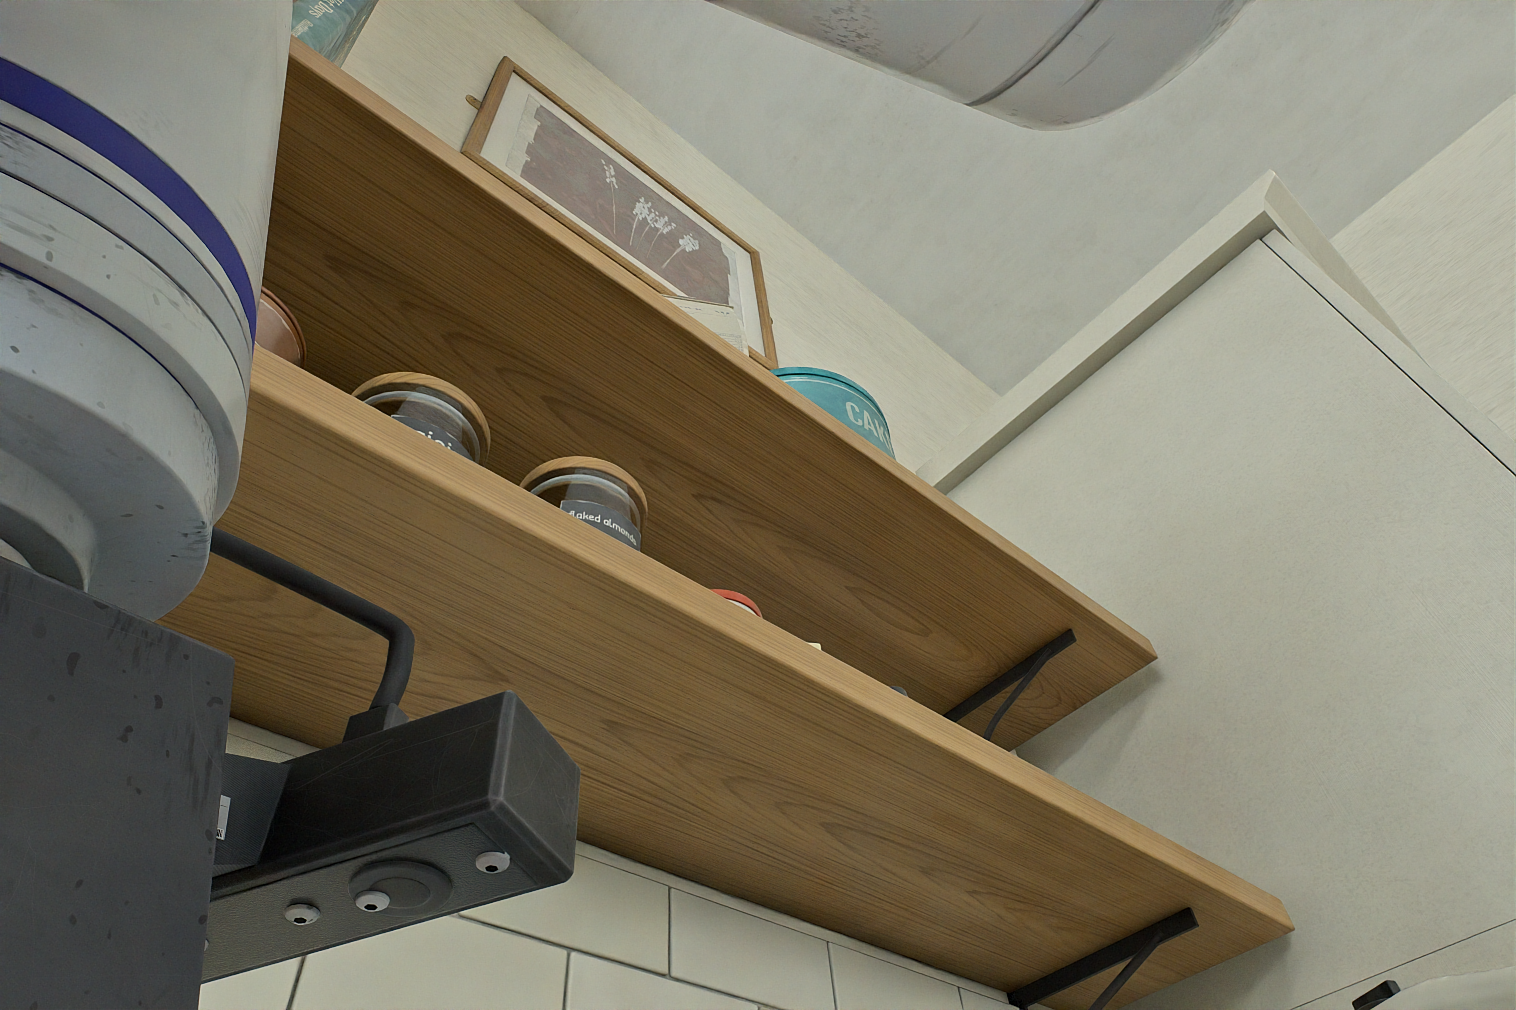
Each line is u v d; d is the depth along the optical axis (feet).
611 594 1.605
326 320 2.316
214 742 0.423
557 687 1.751
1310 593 3.189
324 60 2.006
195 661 0.428
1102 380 4.457
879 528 2.893
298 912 0.572
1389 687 2.861
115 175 0.459
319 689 1.707
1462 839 2.542
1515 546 2.779
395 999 1.605
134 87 0.494
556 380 2.472
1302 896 2.773
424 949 1.691
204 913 0.390
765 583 3.011
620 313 2.361
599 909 1.989
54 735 0.352
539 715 1.800
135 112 0.488
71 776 0.354
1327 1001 2.602
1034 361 7.366
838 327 5.788
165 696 0.406
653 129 5.766
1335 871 2.738
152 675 0.403
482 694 1.748
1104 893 2.427
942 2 0.442
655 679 1.756
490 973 1.745
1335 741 2.906
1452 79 6.183
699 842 2.131
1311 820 2.852
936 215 6.533
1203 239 4.242
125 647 0.395
